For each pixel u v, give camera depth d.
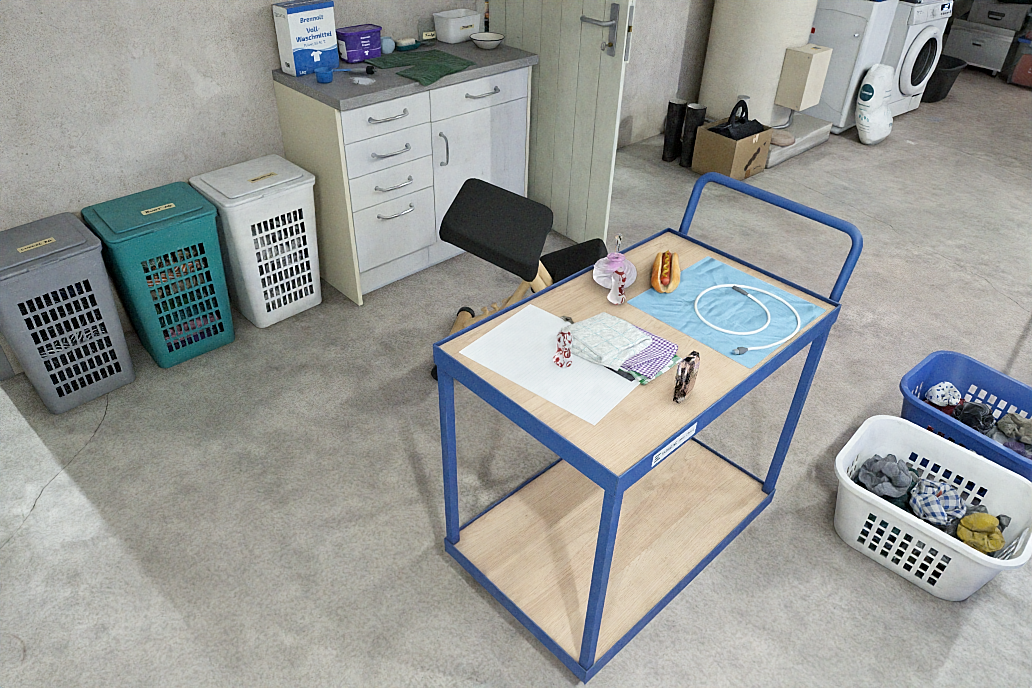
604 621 1.670
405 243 3.041
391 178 2.832
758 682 1.735
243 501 2.151
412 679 1.721
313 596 1.897
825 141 4.772
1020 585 1.972
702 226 3.702
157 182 2.648
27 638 1.762
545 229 2.458
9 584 1.885
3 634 1.767
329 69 2.647
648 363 1.426
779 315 1.601
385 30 3.022
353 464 2.289
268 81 2.769
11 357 2.557
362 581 1.940
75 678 1.685
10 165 2.283
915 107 5.395
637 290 1.670
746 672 1.756
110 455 2.284
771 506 2.193
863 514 1.964
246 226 2.586
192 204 2.463
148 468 2.245
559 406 1.335
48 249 2.192
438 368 1.497
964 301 3.190
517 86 3.074
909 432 2.128
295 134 2.821
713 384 1.399
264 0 2.614
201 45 2.533
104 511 2.100
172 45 2.465
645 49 4.283
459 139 2.985
